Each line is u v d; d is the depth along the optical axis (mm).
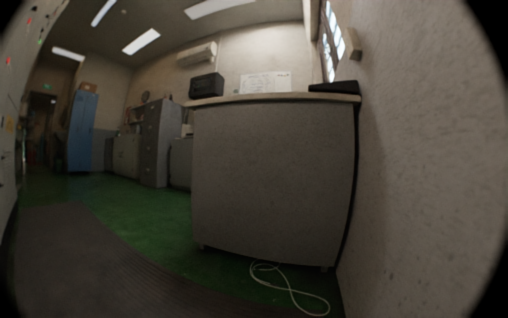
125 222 829
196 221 680
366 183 407
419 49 100
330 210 493
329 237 490
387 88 255
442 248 68
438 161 112
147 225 869
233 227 618
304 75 1883
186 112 2455
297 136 532
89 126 2161
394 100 234
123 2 1041
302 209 527
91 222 662
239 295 419
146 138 2038
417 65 123
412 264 121
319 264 498
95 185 1552
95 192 1275
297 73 1914
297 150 533
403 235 178
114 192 1440
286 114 543
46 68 1208
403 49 145
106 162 2817
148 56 2835
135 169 2446
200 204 669
